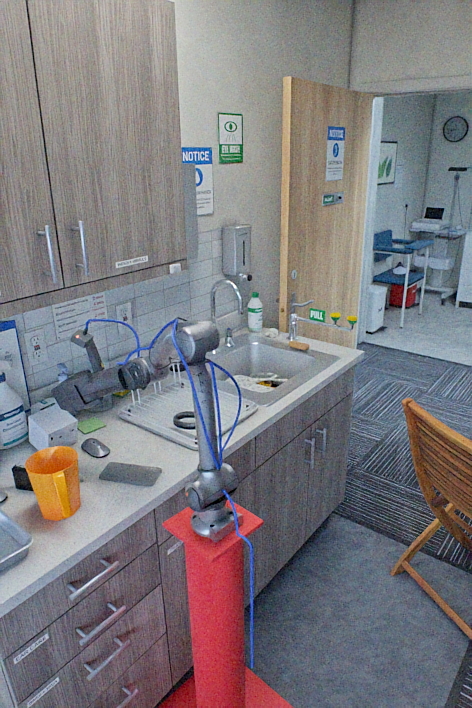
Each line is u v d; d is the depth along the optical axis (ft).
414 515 8.261
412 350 15.100
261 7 6.866
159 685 5.055
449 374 13.455
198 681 4.331
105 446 4.820
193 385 3.207
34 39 3.507
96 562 3.938
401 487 8.963
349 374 7.178
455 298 20.343
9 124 3.512
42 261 3.964
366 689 5.535
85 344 4.105
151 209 4.738
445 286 20.899
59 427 4.705
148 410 5.387
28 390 5.328
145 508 4.103
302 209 7.765
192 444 4.903
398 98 16.374
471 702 5.365
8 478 4.429
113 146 4.245
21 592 3.281
